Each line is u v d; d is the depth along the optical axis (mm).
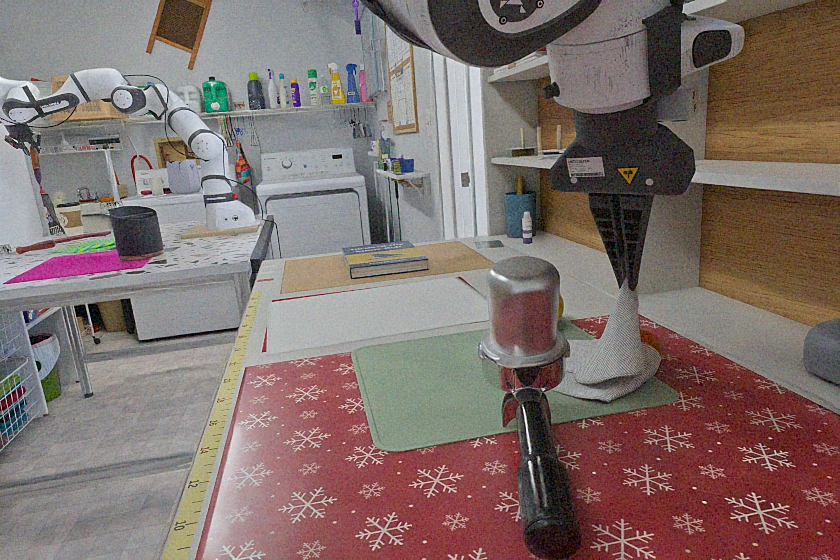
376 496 411
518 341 446
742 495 381
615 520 367
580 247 1172
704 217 814
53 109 2161
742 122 723
